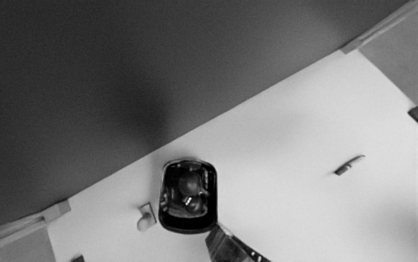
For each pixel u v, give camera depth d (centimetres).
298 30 16.7
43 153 11.7
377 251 36.0
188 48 9.6
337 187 39.9
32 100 7.0
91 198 36.5
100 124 12.4
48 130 9.6
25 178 14.0
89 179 29.4
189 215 36.0
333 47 42.4
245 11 9.2
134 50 7.5
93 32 5.8
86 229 34.6
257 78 27.3
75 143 13.0
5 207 18.4
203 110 27.6
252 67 20.0
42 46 5.3
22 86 6.2
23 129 8.4
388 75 156.3
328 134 44.1
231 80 20.3
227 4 8.0
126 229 35.0
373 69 51.7
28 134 8.9
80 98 8.5
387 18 43.2
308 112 45.8
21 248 100.9
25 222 28.4
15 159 10.5
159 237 34.8
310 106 46.4
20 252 100.3
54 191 23.7
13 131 8.1
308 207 38.1
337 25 23.5
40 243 102.2
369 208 38.7
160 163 39.6
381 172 41.5
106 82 8.5
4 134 8.0
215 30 9.4
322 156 42.1
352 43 49.9
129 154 28.1
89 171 24.0
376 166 42.0
